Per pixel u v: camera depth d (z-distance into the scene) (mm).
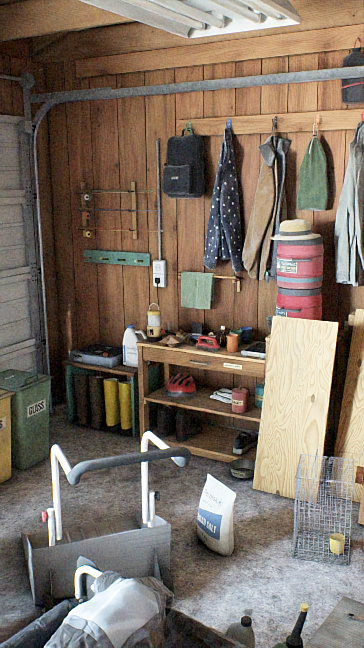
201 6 3072
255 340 4212
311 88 3703
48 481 3824
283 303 3682
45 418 4076
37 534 3245
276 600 2733
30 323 4720
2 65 4273
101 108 4441
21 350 4626
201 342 4042
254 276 4013
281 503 3534
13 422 3904
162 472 3921
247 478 3818
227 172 3946
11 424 3917
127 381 4521
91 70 4396
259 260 3981
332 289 3883
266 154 3805
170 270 4429
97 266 4737
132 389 4364
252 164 3975
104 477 3866
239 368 3863
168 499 3594
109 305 4755
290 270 3611
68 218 4782
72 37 4446
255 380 4272
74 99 4250
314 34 3614
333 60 3610
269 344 3729
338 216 3681
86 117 4519
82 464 1972
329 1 3561
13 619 2637
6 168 4354
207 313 4352
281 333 3670
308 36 3633
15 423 3897
